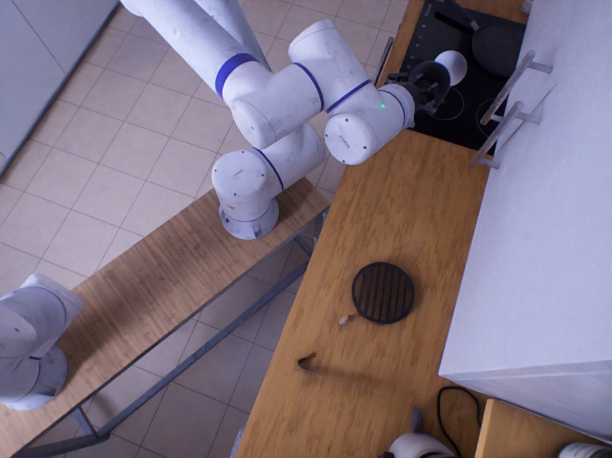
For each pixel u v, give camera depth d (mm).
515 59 1514
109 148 2441
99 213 2304
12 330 564
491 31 1557
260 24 2748
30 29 2157
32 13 2137
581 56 524
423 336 1199
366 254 1281
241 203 1192
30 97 2300
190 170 2391
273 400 1143
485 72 1501
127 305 1347
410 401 1141
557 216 437
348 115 735
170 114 2518
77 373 1278
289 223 1439
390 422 1124
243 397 1987
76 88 2583
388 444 1106
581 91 487
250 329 2093
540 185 509
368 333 1202
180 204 2321
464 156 1393
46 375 1204
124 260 1397
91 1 2479
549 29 699
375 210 1329
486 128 1423
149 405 1977
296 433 1116
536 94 647
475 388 613
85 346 1304
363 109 750
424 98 915
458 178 1366
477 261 644
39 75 2307
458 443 1106
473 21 1551
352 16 2768
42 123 2500
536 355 382
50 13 2238
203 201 1468
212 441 1925
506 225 575
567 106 512
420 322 1212
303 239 2105
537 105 627
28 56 2200
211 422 1951
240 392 1995
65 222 2287
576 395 416
